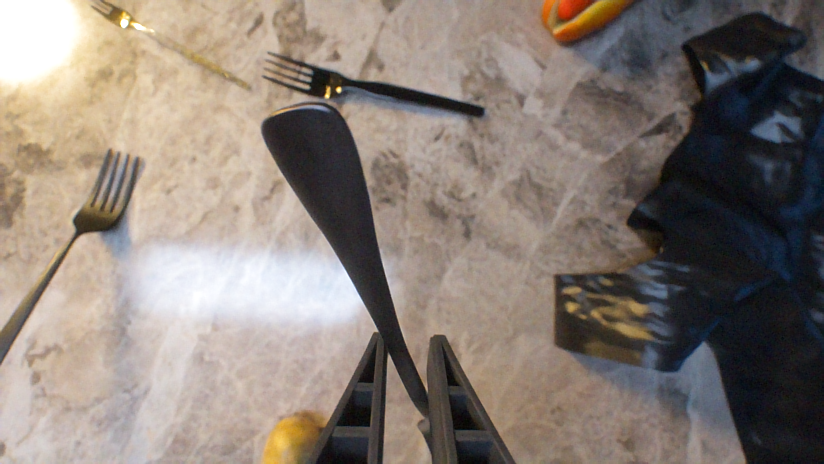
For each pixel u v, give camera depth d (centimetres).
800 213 36.9
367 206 9.4
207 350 31.7
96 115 32.8
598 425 33.8
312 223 33.4
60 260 28.7
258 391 31.8
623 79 37.0
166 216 32.5
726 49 34.7
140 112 33.1
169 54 33.8
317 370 32.3
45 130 32.3
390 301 11.0
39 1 33.3
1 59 32.6
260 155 33.6
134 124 33.0
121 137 32.8
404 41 35.6
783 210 36.7
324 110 8.0
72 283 31.4
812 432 31.7
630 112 36.8
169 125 33.2
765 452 33.5
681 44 37.4
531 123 35.9
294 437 27.8
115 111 32.9
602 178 35.9
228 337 32.0
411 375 12.8
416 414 32.6
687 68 37.7
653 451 33.9
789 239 36.1
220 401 31.5
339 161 8.7
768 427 33.3
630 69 37.2
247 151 33.5
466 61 35.9
